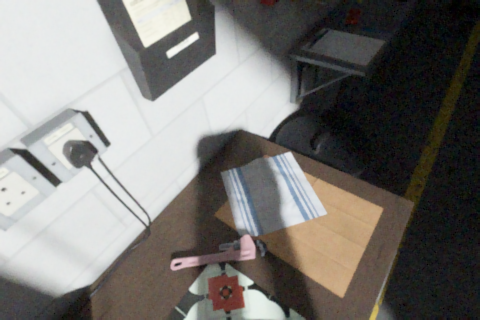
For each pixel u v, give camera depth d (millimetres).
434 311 1257
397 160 1819
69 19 468
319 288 694
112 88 583
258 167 933
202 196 911
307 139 1279
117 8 523
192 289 724
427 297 1296
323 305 669
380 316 1267
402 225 776
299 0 1080
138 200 787
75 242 665
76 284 722
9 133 463
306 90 1475
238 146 1040
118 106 612
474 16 2903
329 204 838
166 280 747
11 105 450
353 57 1087
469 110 2040
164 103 720
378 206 817
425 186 1673
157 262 782
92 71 535
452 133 1917
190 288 726
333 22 1301
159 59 586
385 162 1819
